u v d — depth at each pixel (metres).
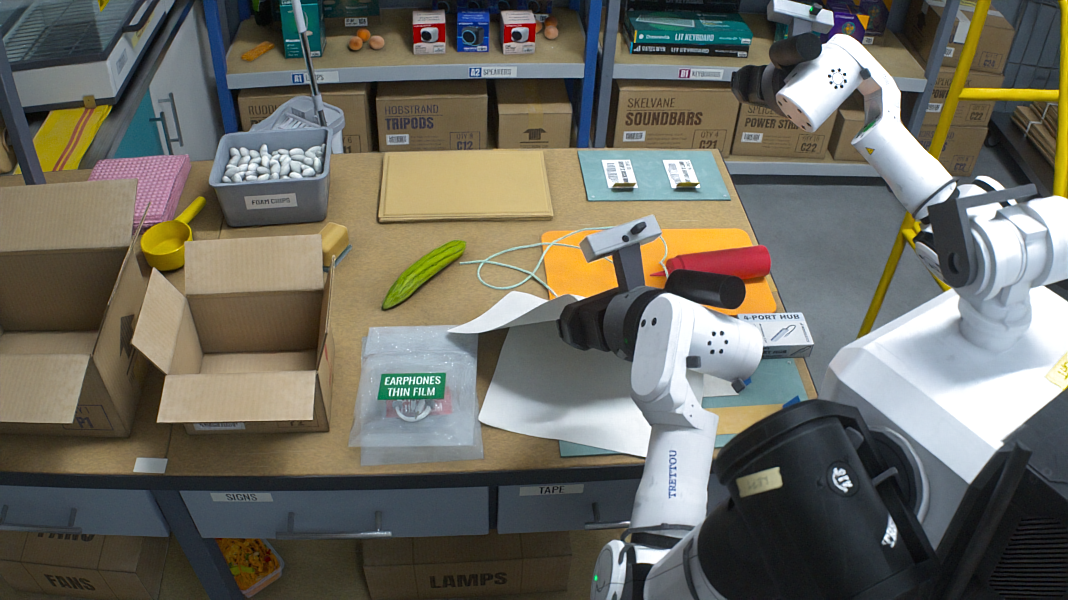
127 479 1.120
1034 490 0.528
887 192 3.161
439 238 1.501
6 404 0.976
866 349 0.636
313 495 1.194
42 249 1.177
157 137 2.135
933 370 0.612
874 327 2.630
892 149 0.996
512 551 1.651
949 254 0.588
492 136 3.051
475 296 1.403
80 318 1.280
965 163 3.239
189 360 1.197
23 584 1.607
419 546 1.647
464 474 1.163
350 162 1.652
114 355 1.116
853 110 3.001
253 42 2.747
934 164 0.999
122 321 1.149
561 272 1.447
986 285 0.571
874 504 0.529
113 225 1.195
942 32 2.679
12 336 1.276
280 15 2.779
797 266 2.818
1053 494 0.513
